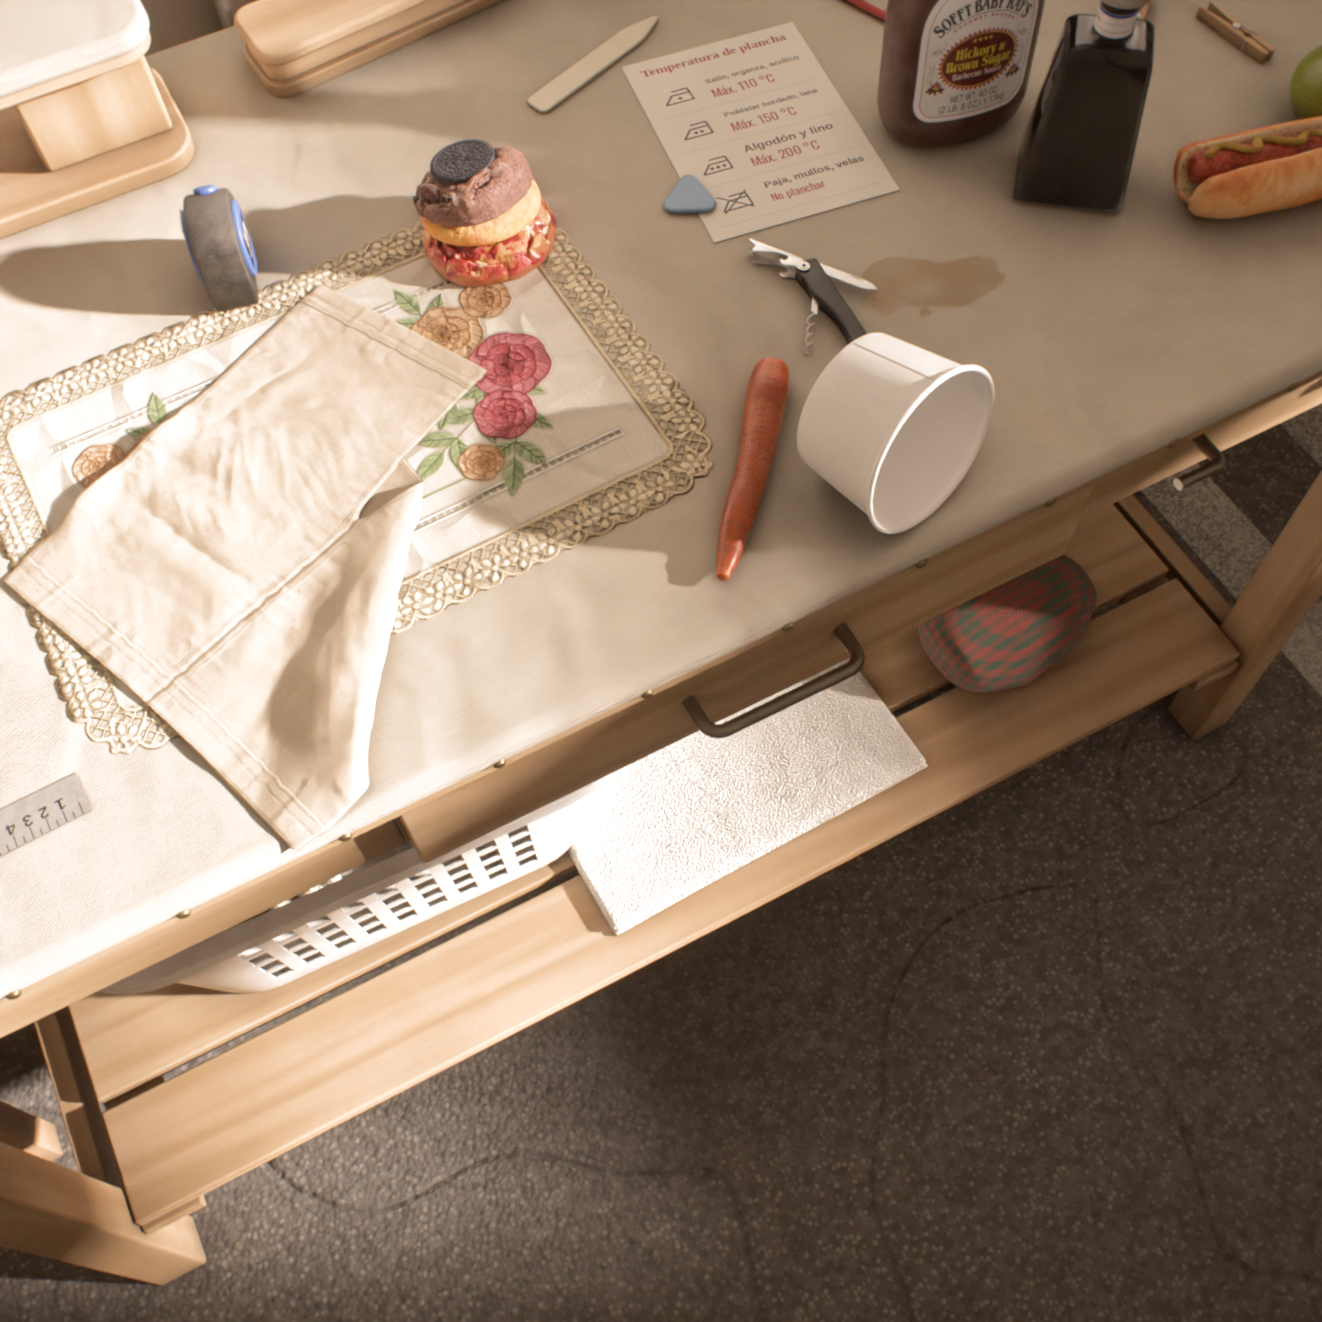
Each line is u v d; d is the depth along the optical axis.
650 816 1.513
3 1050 1.642
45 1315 1.499
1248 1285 1.469
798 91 1.081
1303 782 1.746
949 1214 1.514
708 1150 1.557
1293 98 1.020
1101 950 1.651
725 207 1.021
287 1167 1.565
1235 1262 1.480
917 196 1.021
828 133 1.056
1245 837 1.713
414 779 0.806
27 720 0.834
